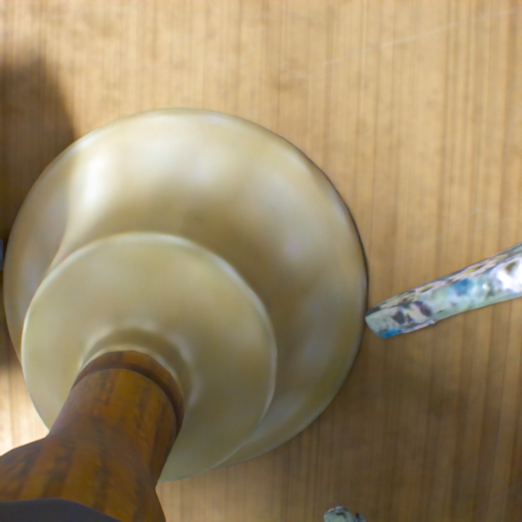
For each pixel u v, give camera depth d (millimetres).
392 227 194
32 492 73
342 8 185
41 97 192
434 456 204
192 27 188
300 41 187
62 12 188
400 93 188
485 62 186
